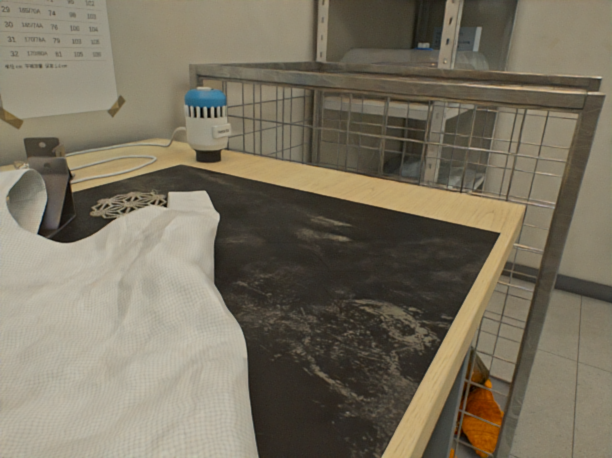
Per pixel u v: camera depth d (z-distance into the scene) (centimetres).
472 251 47.7
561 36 195.6
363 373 29.3
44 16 74.1
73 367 28.0
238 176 71.0
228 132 78.0
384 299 38.0
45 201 48.9
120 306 33.1
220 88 113.0
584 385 161.9
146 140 93.8
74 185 64.1
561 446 136.5
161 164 76.5
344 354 31.1
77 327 32.0
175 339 29.8
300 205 59.3
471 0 205.8
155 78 95.5
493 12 205.8
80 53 80.5
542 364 171.7
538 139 211.8
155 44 93.7
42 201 48.9
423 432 26.1
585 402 154.0
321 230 51.6
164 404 22.6
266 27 123.3
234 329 30.2
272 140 137.4
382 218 56.0
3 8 68.9
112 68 86.4
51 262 41.2
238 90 119.0
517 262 233.7
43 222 48.4
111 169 72.5
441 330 34.1
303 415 25.9
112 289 34.4
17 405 24.8
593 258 215.1
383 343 32.4
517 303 212.5
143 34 90.7
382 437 24.6
